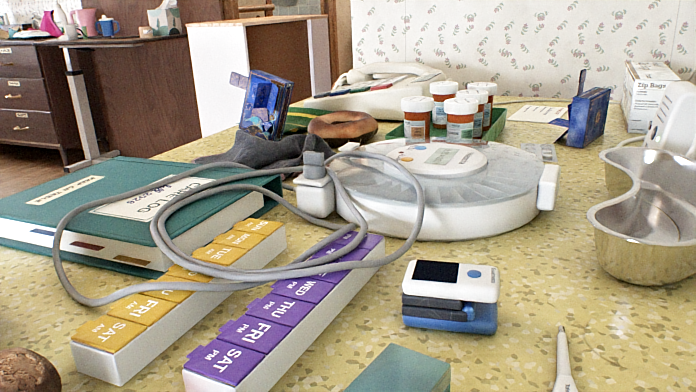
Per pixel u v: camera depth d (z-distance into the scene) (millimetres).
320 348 327
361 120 762
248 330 306
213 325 355
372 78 1062
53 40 2753
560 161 655
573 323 339
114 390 299
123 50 3093
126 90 3186
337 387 294
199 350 292
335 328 346
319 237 479
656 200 522
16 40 3064
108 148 3583
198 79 2513
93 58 3174
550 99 1001
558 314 349
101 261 446
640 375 291
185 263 375
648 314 344
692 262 366
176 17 2714
